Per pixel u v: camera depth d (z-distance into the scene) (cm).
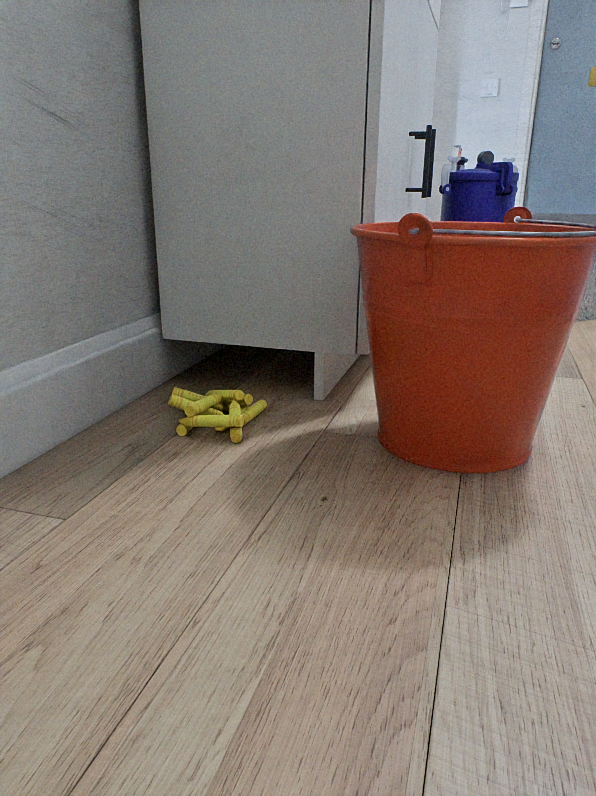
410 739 37.6
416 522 61.9
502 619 48.1
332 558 55.8
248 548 57.2
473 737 37.8
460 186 242.6
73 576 52.9
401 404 73.1
